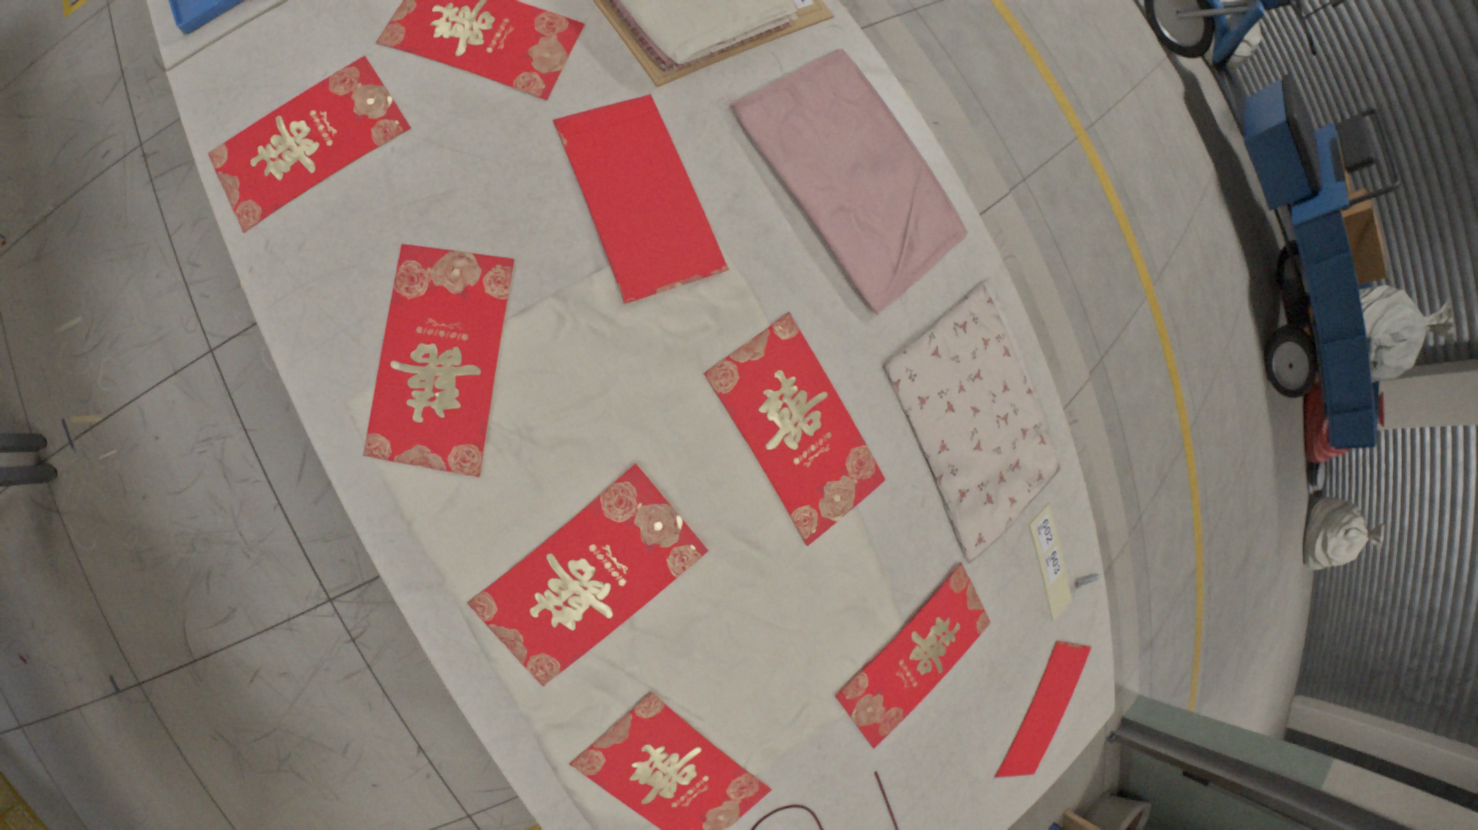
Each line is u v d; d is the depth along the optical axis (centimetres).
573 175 45.7
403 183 45.6
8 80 131.2
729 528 42.2
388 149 46.0
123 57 130.8
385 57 47.1
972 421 42.3
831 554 41.8
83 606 112.5
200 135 46.3
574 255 44.9
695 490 42.5
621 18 47.3
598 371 43.7
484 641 41.1
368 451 42.8
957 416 42.4
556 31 47.2
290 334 44.1
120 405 118.8
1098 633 39.9
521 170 45.7
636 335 43.9
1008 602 40.9
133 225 124.3
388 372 43.5
